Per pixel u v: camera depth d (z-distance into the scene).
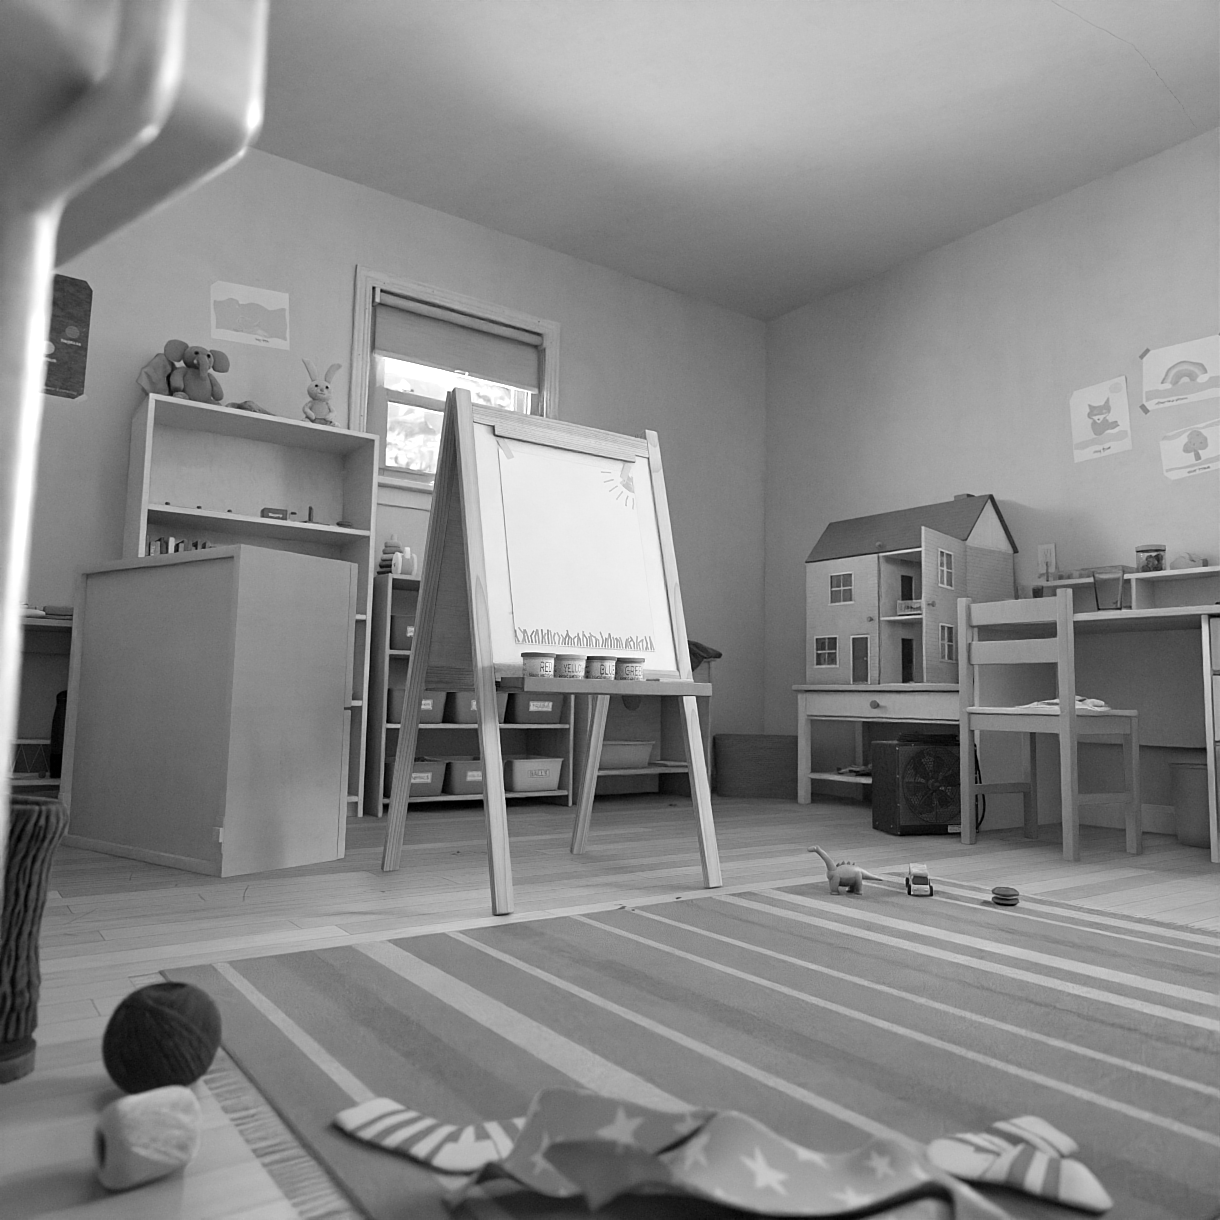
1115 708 3.431
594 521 2.286
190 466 3.353
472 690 2.076
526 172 3.714
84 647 2.650
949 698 3.528
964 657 2.998
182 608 2.394
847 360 4.637
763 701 4.918
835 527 4.299
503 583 2.083
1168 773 3.314
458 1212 0.769
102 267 3.257
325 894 2.014
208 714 2.289
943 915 1.908
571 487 2.276
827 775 3.994
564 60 3.059
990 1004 1.339
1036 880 2.349
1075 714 2.701
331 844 2.425
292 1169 0.838
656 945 1.627
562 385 4.326
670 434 4.678
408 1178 0.822
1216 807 2.701
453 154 3.601
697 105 3.276
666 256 4.390
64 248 0.601
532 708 3.720
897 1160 0.779
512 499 2.164
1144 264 3.511
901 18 2.843
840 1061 1.113
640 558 2.335
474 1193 0.799
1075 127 3.357
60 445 3.147
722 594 4.805
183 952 1.542
